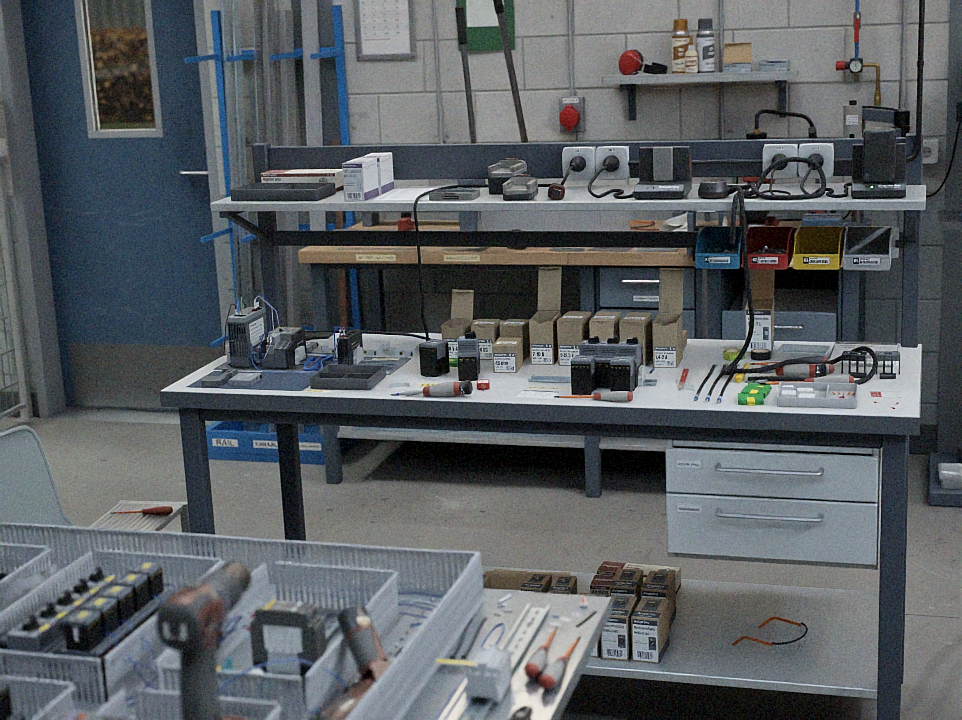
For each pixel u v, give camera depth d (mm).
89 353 6898
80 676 2069
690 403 3356
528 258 5303
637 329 3654
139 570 2238
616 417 3365
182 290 6691
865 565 3343
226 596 1791
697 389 3465
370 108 6088
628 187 3835
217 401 3633
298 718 2033
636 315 3722
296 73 6133
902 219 5622
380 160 3897
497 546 5069
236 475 5937
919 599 4496
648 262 5189
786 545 3361
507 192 3694
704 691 3984
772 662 3564
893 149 3448
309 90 6068
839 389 3384
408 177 4021
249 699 2002
